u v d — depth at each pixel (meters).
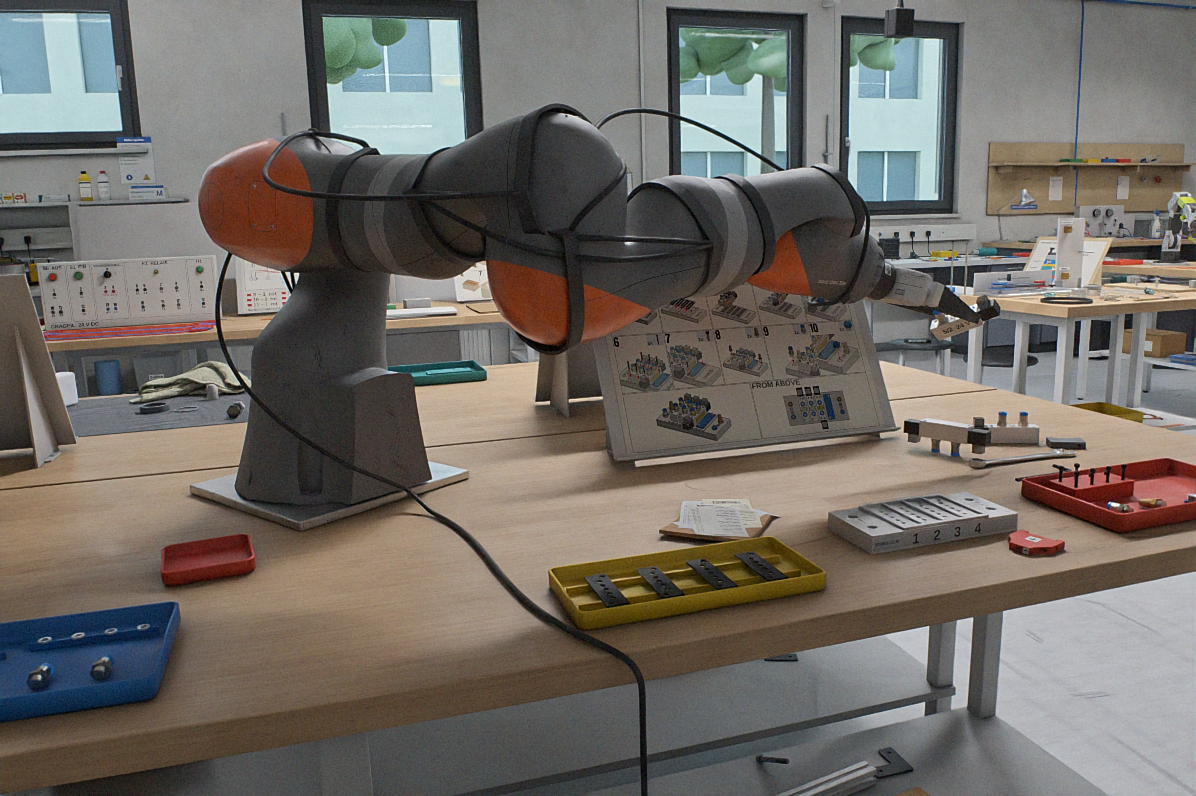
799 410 1.361
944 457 1.268
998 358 4.270
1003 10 7.615
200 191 1.062
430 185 0.918
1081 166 8.125
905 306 1.297
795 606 0.804
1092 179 8.189
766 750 2.061
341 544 0.995
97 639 0.761
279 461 1.108
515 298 0.865
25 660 0.731
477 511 1.096
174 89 5.862
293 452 1.105
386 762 1.681
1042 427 1.421
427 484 1.180
